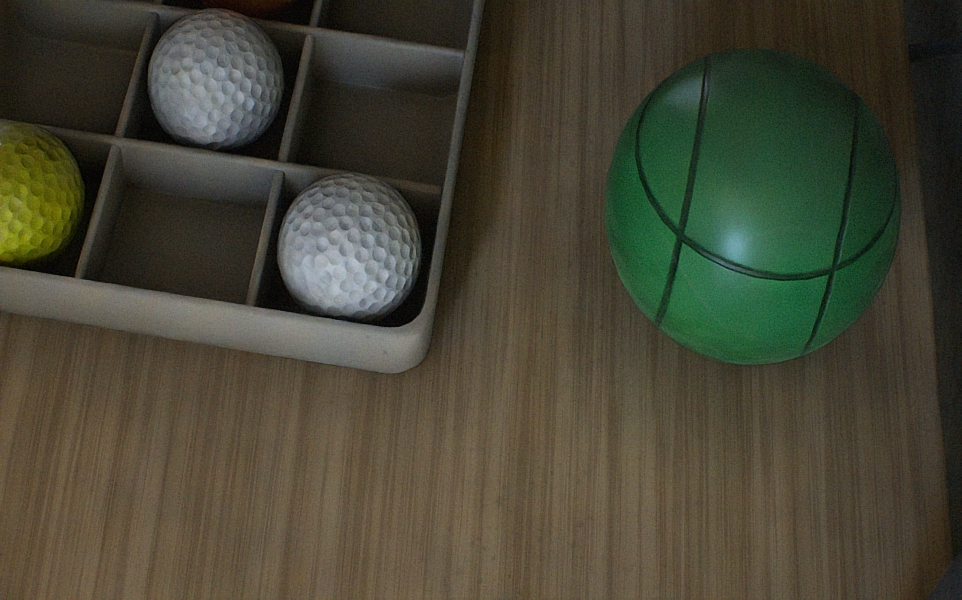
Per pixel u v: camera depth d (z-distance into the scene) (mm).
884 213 484
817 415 528
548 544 501
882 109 589
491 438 517
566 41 594
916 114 671
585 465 514
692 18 603
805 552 505
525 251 551
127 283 532
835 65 597
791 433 524
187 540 494
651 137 488
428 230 545
